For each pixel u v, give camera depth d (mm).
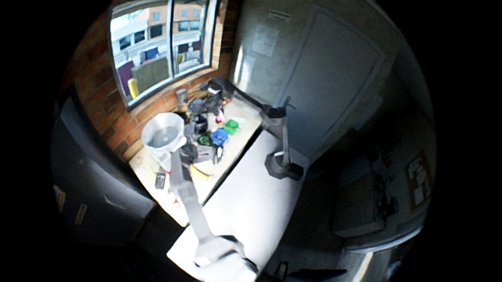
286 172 816
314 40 611
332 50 583
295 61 828
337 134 1036
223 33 749
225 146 844
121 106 412
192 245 465
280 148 940
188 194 250
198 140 729
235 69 1171
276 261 1093
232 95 482
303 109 1117
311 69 810
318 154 1342
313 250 1193
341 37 449
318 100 964
